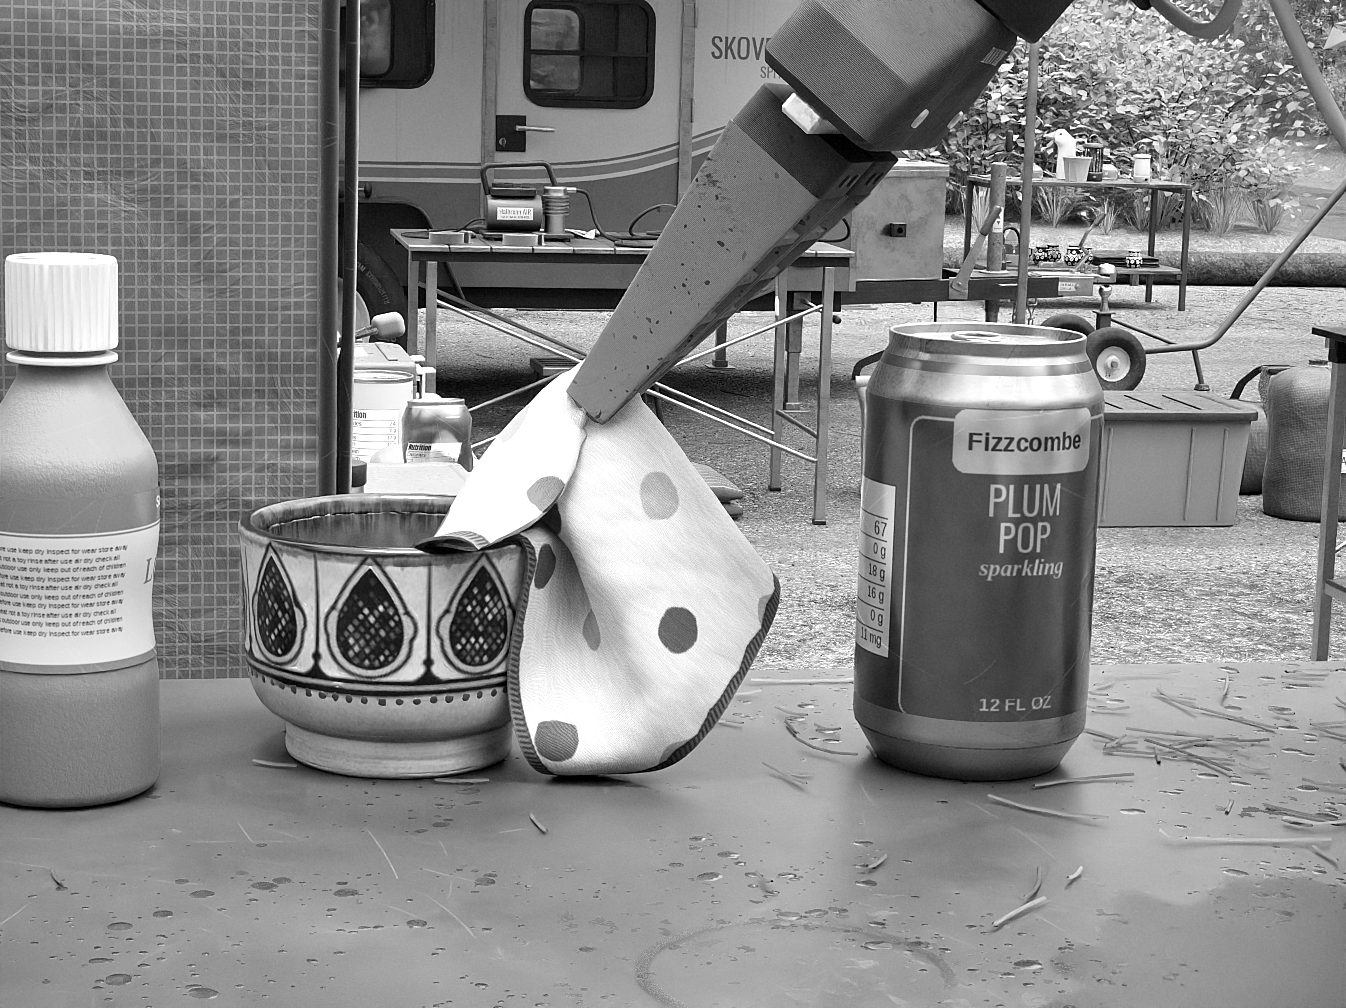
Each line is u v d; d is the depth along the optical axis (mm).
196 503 905
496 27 8238
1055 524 703
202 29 875
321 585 684
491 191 6551
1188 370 10307
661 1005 542
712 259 664
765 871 633
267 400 903
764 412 8731
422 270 8335
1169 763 742
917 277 9097
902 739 717
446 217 8320
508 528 675
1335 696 828
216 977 551
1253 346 11276
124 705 668
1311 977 570
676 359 708
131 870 620
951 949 581
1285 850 662
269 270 895
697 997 547
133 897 600
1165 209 15025
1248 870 645
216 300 892
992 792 707
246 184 888
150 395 892
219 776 701
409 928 585
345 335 923
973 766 714
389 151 8252
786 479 7350
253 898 602
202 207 885
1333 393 4712
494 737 716
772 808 686
